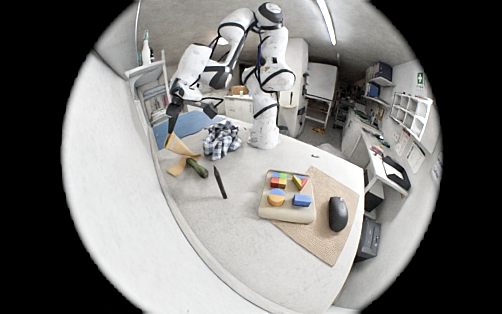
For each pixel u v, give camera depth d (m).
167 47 0.951
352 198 0.298
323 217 0.269
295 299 0.095
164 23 0.357
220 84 0.343
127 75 0.187
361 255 0.349
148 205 0.134
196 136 0.704
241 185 0.393
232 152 0.551
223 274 0.138
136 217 0.076
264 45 0.331
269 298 0.109
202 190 0.372
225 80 0.338
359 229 0.201
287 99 1.910
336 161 0.474
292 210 0.286
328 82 2.146
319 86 2.374
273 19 0.234
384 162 0.552
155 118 1.068
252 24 0.274
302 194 0.331
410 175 0.265
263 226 0.274
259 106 0.458
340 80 5.485
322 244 0.204
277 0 0.321
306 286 0.120
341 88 5.817
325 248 0.192
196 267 0.112
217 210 0.313
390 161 0.499
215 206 0.324
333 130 2.875
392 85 0.540
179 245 0.135
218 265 0.165
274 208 0.296
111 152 0.076
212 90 3.501
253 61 3.969
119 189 0.069
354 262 0.415
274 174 0.381
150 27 0.290
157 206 0.175
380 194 0.554
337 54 1.250
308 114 3.984
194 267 0.107
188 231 0.211
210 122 0.883
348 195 0.312
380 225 0.421
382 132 0.987
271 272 0.169
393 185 0.367
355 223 0.224
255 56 2.950
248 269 0.178
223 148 0.499
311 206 0.289
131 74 0.246
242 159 0.508
